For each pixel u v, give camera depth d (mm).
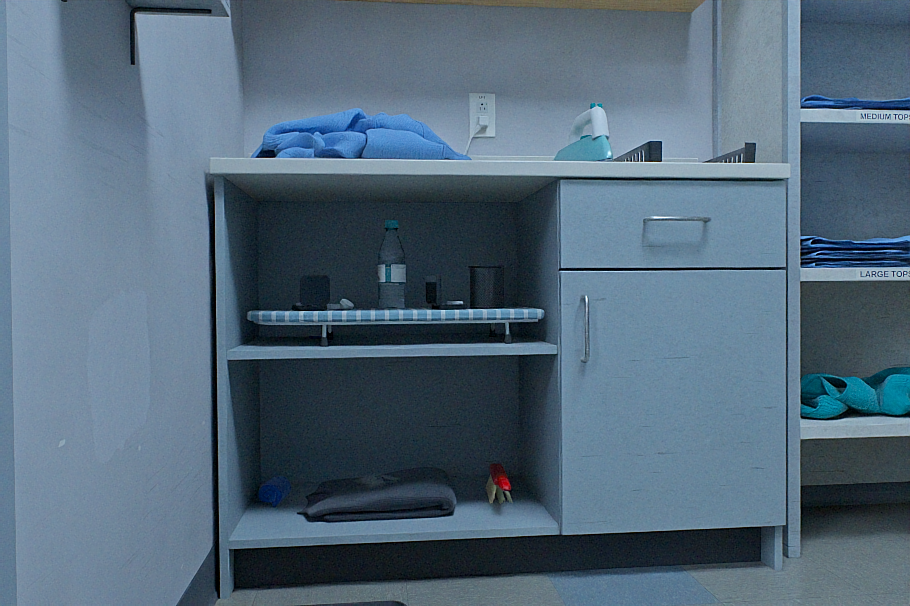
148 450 1148
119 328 1021
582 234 1631
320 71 2045
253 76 2026
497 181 1681
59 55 835
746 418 1679
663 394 1657
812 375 1915
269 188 1769
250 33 2024
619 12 2133
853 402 1867
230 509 1606
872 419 1873
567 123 2122
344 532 1624
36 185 774
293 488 1985
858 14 2122
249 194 1878
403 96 2071
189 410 1404
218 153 1692
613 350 1643
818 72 2188
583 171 1618
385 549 1675
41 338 782
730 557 1763
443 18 2079
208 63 1597
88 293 913
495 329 2097
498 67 2098
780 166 1666
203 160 1541
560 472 1648
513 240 2098
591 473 1642
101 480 950
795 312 1781
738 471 1679
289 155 1614
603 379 1642
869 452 2224
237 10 1950
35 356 768
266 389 2031
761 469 1684
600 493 1645
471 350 1638
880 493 2239
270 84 2032
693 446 1666
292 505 1830
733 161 1887
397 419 2071
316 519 1717
